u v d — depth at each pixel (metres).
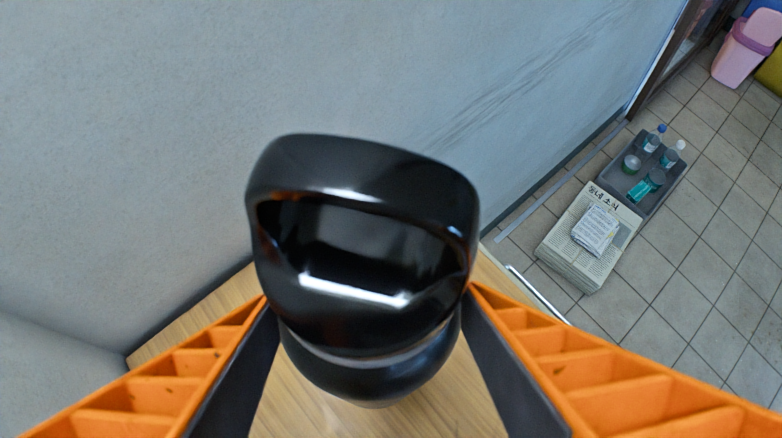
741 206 1.479
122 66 0.254
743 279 1.337
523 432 0.073
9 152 0.228
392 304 0.096
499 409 0.088
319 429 0.436
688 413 0.059
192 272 0.479
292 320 0.098
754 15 1.463
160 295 0.464
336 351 0.097
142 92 0.280
